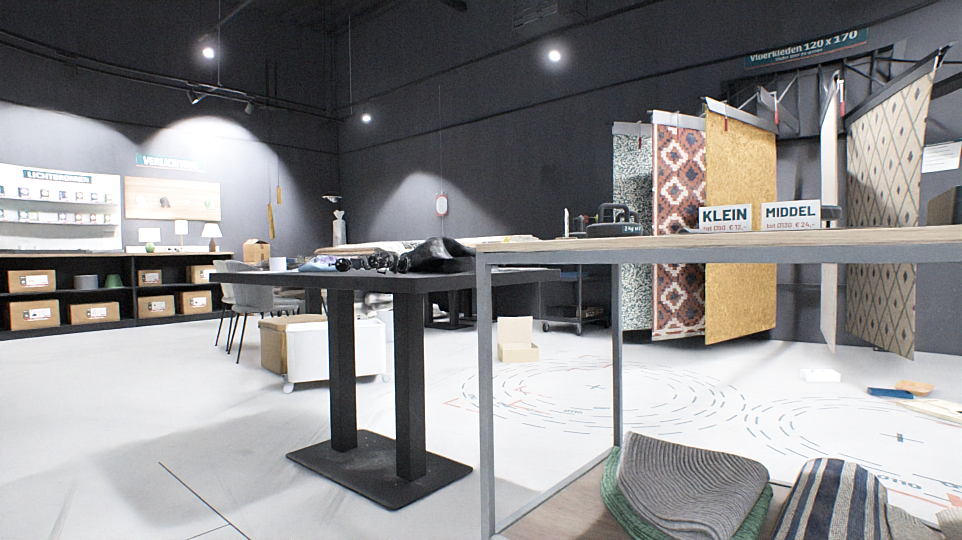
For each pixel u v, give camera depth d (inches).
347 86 331.94
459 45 265.42
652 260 32.99
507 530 45.15
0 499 67.92
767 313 163.59
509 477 71.31
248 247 284.83
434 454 78.69
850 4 155.57
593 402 106.32
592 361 146.37
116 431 90.64
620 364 63.49
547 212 234.16
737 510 40.16
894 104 120.50
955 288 143.41
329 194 305.78
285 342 134.48
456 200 272.24
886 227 25.42
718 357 149.15
